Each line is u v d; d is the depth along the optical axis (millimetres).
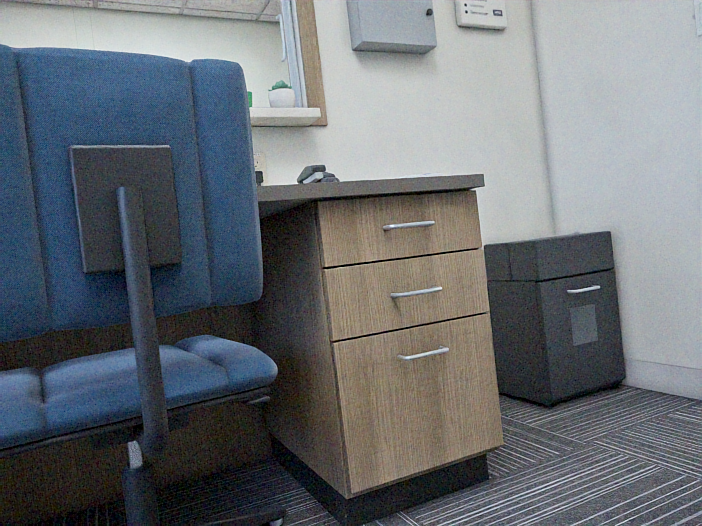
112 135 743
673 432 1547
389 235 1203
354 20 1843
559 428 1678
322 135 1831
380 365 1185
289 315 1370
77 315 740
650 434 1551
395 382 1200
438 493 1317
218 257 831
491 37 2149
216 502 1433
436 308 1250
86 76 727
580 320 1902
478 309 1301
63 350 1471
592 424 1679
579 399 1932
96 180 721
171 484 1580
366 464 1165
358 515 1225
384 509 1254
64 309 732
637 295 1955
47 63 707
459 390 1272
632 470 1343
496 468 1444
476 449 1288
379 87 1929
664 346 1884
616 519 1132
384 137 1932
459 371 1273
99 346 1509
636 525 1102
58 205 718
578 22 2046
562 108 2158
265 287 1533
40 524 1422
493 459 1504
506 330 1999
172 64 788
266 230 1462
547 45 2190
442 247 1262
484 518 1197
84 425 769
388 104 1942
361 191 1145
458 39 2080
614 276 1980
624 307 2009
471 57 2104
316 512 1314
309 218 1173
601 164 2027
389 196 1206
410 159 1976
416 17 1903
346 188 1130
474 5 2074
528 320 1891
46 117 707
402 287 1214
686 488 1226
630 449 1466
